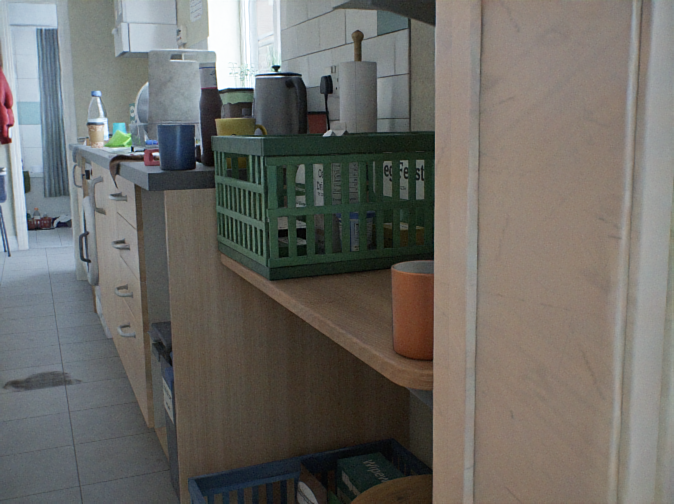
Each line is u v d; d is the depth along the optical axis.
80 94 4.850
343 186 1.266
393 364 0.807
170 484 2.133
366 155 1.273
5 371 3.148
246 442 1.724
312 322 1.037
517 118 0.568
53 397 2.836
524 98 0.558
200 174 1.592
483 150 0.613
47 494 2.085
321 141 1.236
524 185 0.566
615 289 0.485
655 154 0.463
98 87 4.884
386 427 1.860
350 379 1.802
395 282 0.817
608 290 0.491
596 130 0.490
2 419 2.628
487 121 0.605
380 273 1.288
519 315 0.584
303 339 1.740
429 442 1.797
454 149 0.634
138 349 2.229
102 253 3.209
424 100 1.693
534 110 0.548
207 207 1.609
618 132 0.471
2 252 6.183
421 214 1.432
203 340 1.649
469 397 0.651
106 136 3.582
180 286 1.612
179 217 1.589
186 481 1.683
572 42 0.505
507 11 0.569
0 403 2.782
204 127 1.714
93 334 3.691
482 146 0.614
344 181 1.265
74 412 2.683
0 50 6.019
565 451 0.545
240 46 3.627
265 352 1.709
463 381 0.650
